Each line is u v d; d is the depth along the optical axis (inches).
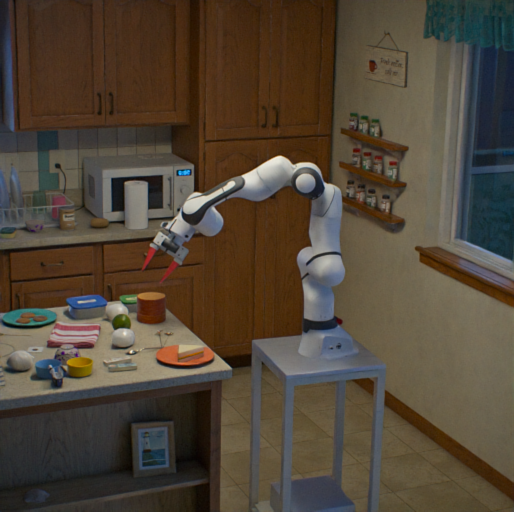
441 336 205.99
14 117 214.96
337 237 156.56
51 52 213.92
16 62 212.46
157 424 151.92
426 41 201.98
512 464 188.63
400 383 221.70
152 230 218.45
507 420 188.86
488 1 180.30
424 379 212.98
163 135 240.53
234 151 228.29
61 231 215.58
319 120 234.33
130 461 154.09
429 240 209.01
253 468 171.21
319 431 214.09
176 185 225.86
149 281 222.62
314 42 229.38
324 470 197.95
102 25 216.48
